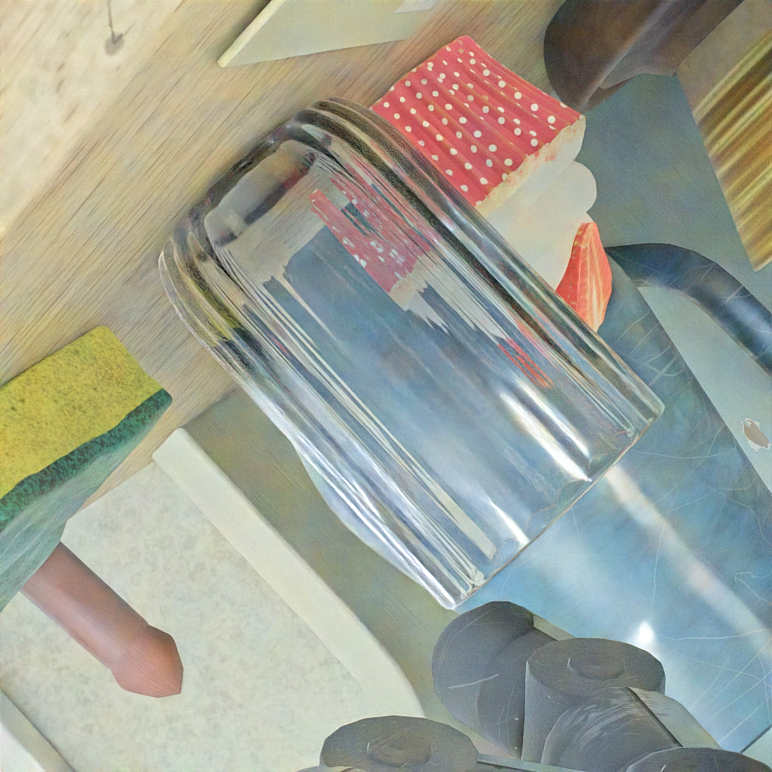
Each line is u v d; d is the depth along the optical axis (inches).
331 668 36.15
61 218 14.48
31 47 13.01
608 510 22.77
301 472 30.76
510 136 19.96
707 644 22.85
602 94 26.18
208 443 29.74
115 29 12.74
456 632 11.44
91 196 14.62
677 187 30.27
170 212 17.12
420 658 29.69
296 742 36.94
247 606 36.46
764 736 32.40
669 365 23.70
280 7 13.67
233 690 37.15
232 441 30.14
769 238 24.10
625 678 10.72
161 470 36.31
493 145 19.89
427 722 9.31
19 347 16.92
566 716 10.51
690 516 23.00
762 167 23.91
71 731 38.97
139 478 36.56
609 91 26.34
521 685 10.94
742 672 22.78
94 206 14.93
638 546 22.83
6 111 13.23
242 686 37.04
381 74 19.25
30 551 19.29
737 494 23.46
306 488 30.58
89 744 38.89
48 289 15.99
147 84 13.32
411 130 20.00
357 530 24.18
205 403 29.73
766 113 23.78
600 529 22.79
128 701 38.19
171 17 12.62
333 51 16.82
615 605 22.96
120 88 12.97
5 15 13.02
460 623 11.47
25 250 14.44
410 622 30.10
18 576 19.82
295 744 36.96
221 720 37.46
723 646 22.83
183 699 37.66
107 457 17.85
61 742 39.15
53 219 14.33
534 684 10.72
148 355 22.31
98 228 15.60
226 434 30.16
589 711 10.42
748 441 31.03
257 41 13.95
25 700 39.19
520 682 10.95
